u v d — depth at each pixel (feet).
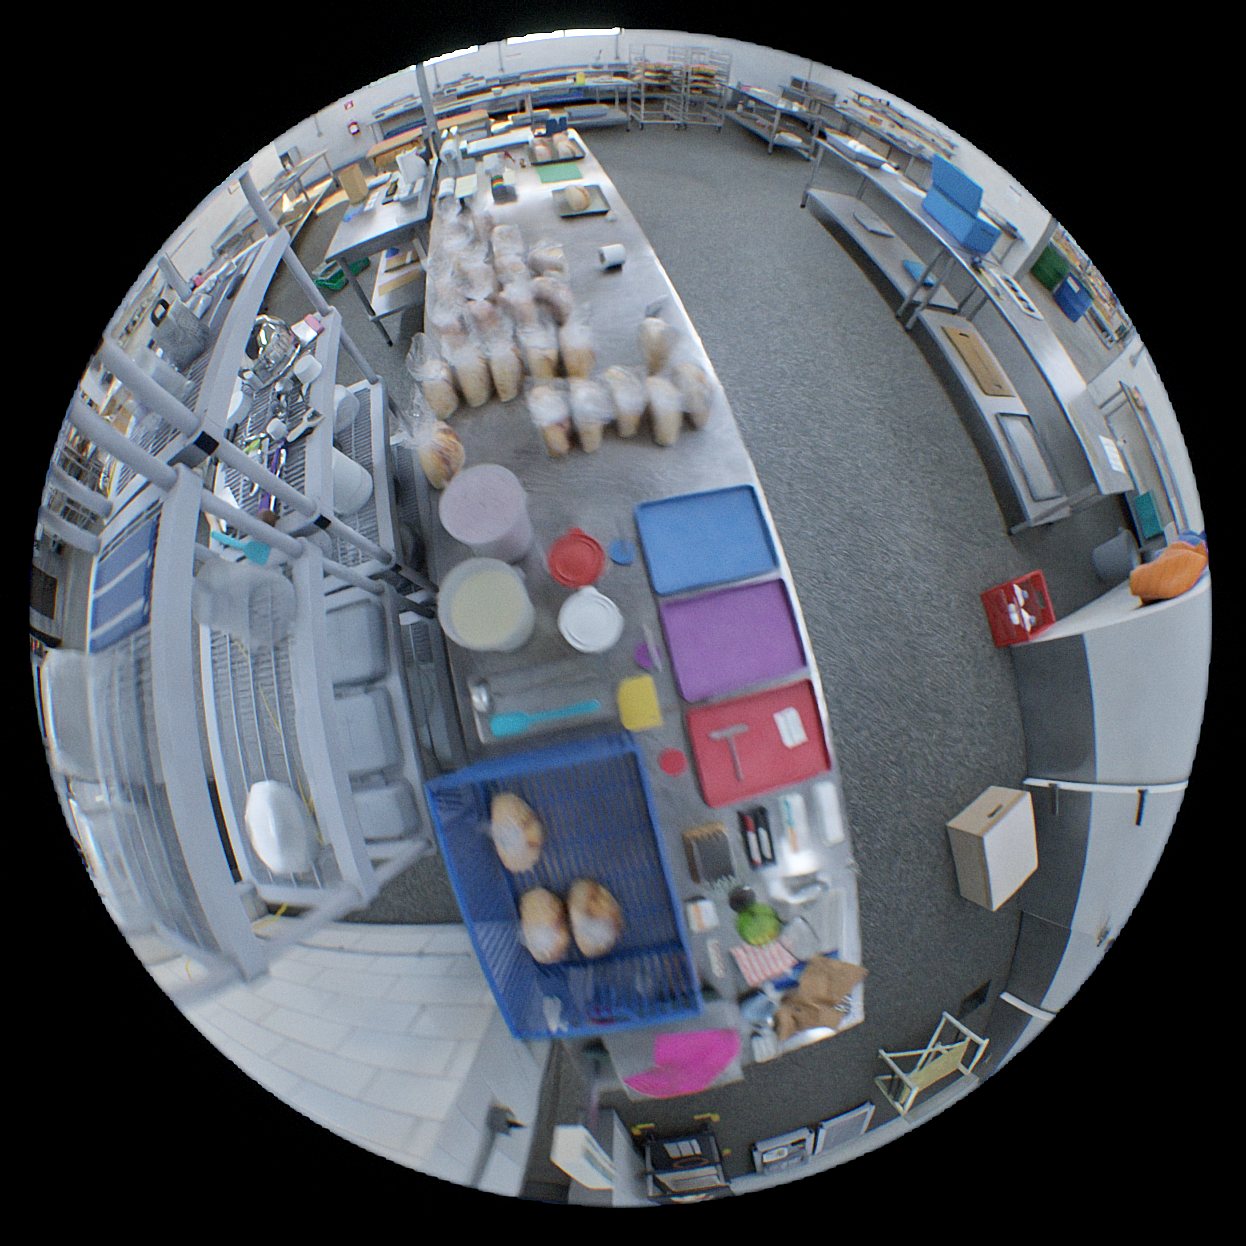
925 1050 4.151
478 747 3.412
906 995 5.225
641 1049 2.621
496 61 6.500
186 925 1.139
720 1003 2.720
